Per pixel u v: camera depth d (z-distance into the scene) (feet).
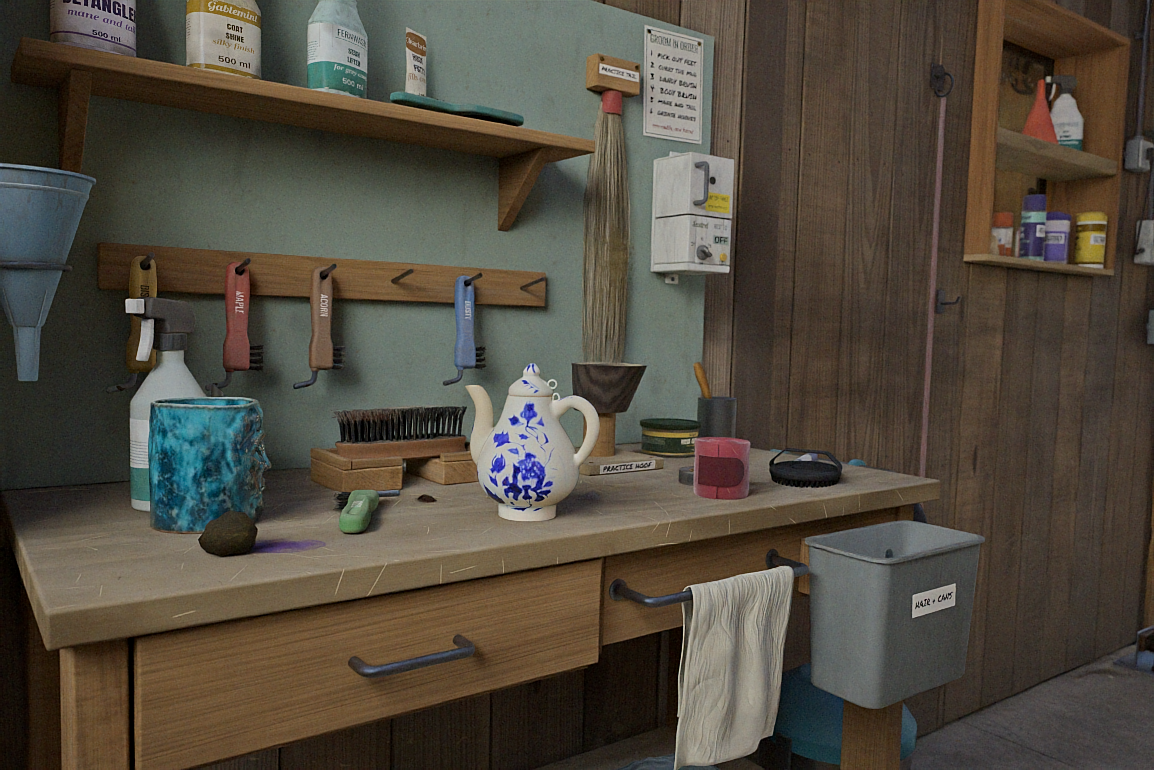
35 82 3.487
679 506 3.656
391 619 2.776
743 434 6.227
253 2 3.744
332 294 4.198
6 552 3.664
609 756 5.485
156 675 2.377
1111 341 9.523
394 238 4.513
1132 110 9.405
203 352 4.009
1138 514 10.271
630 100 5.344
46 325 3.639
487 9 4.727
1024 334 8.423
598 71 5.051
